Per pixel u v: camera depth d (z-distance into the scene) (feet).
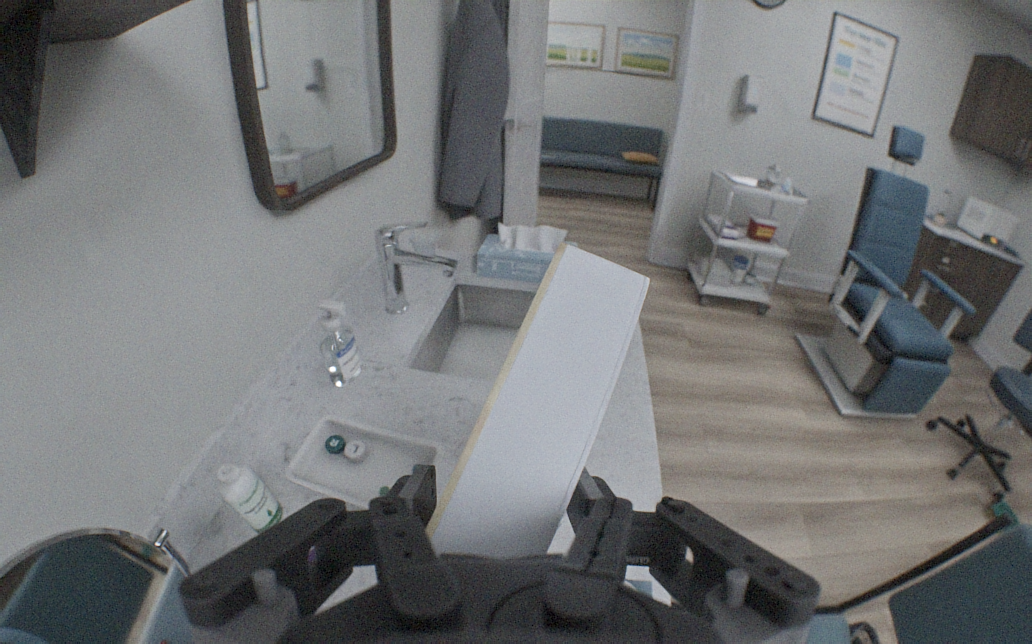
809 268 8.158
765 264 8.349
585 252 0.503
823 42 5.226
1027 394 2.805
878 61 5.015
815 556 3.183
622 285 0.482
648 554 0.329
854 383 5.084
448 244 4.516
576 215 11.297
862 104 5.642
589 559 0.234
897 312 4.480
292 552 0.246
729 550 0.249
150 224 0.958
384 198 2.736
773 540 3.429
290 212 1.727
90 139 0.669
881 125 5.775
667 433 4.783
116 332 0.873
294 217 1.766
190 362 1.211
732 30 5.623
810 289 8.366
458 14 2.947
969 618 0.845
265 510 1.201
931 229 5.487
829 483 3.947
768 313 7.308
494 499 0.389
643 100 11.370
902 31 4.496
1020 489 3.145
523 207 6.892
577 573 0.206
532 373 0.439
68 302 0.694
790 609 0.174
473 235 5.677
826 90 5.735
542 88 6.786
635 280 0.485
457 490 0.391
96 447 0.788
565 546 1.321
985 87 4.033
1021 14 2.971
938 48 4.372
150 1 0.490
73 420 0.713
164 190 0.988
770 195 5.773
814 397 5.267
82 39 0.526
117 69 0.679
